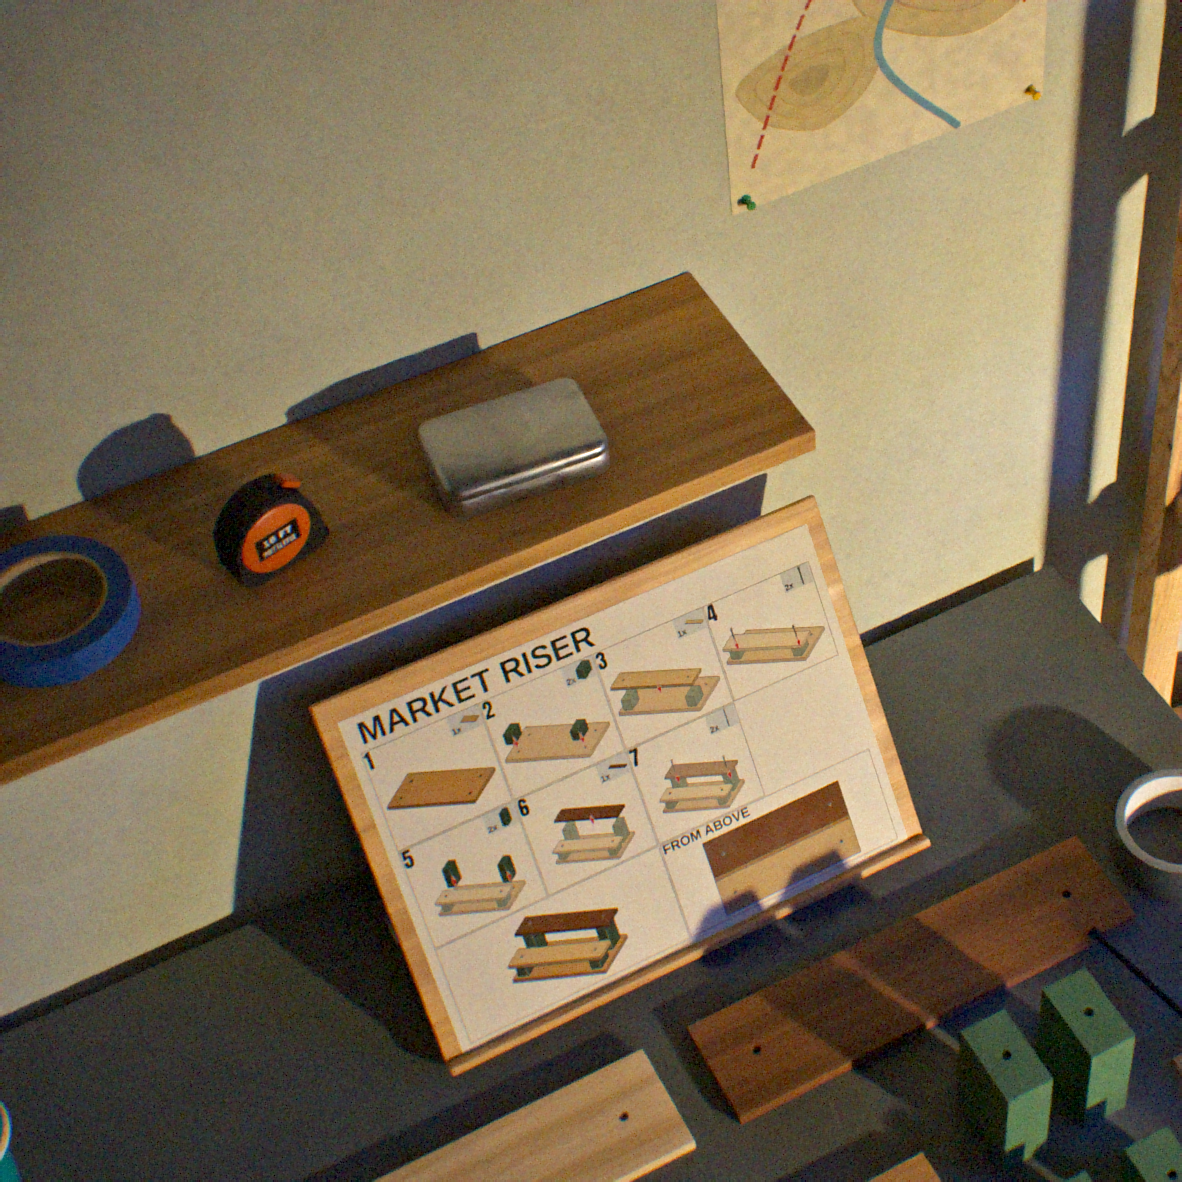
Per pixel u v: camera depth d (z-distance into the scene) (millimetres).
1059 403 2190
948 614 2273
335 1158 1898
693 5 1673
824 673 2028
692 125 1745
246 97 1537
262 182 1587
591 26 1640
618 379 1758
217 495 1685
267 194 1595
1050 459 2240
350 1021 1983
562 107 1673
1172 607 2395
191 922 2047
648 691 1968
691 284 1828
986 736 2172
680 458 1701
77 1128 1921
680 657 1976
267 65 1530
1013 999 1984
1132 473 2323
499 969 1946
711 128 1756
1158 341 2205
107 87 1482
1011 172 1952
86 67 1465
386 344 1734
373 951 2029
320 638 1598
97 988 2041
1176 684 2634
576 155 1708
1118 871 2069
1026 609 2275
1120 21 1901
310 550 1643
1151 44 1937
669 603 1967
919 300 1998
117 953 2025
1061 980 1870
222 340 1656
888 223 1918
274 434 1726
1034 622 2264
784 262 1887
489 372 1766
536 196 1714
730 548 1982
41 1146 1911
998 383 2125
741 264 1864
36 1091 1945
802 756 2029
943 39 1815
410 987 2004
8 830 1863
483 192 1687
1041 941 2008
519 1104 1927
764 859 2027
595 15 1635
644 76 1692
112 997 2004
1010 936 2012
